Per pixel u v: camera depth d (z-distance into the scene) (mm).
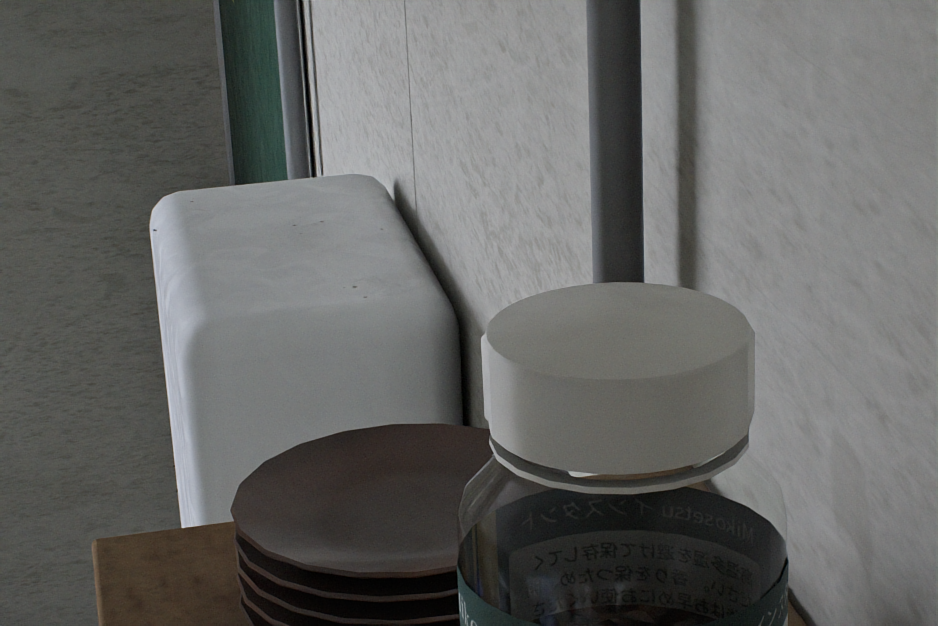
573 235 869
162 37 2484
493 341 463
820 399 593
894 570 552
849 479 577
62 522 2682
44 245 2547
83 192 2533
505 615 465
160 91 2507
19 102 2479
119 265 2574
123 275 2580
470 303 1124
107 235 2558
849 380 568
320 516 620
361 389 1129
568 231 877
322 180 1328
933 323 506
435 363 1133
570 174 861
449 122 1122
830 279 573
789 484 629
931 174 497
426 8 1151
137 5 2465
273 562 601
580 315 475
